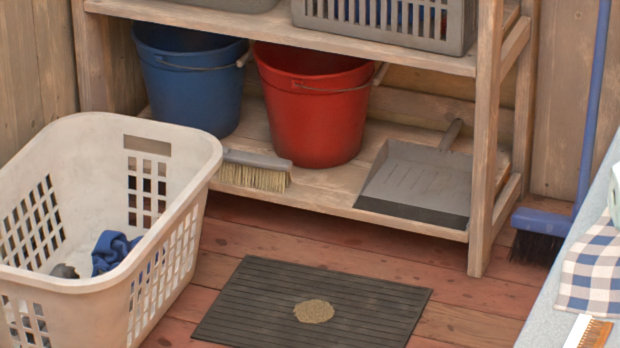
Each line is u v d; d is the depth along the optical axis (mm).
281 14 3204
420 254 3307
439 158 3392
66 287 2757
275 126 3390
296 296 3178
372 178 3365
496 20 2953
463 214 3239
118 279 2786
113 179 3314
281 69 3481
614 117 3326
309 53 3497
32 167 3167
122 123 3257
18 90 3181
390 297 3170
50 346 2993
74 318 2833
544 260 3230
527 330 1611
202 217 3182
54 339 2886
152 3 3260
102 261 3233
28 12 3158
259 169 3346
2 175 3072
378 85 3535
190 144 3214
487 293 3184
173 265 3095
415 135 3527
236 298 3175
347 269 3265
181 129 3215
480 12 2933
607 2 3025
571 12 3247
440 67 3023
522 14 3247
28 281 2781
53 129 3232
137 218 3327
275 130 3400
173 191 3270
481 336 3063
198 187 3038
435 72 3477
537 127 3412
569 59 3302
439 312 3132
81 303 2807
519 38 3176
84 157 3297
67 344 2882
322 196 3315
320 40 3101
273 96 3337
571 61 3303
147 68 3428
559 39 3289
